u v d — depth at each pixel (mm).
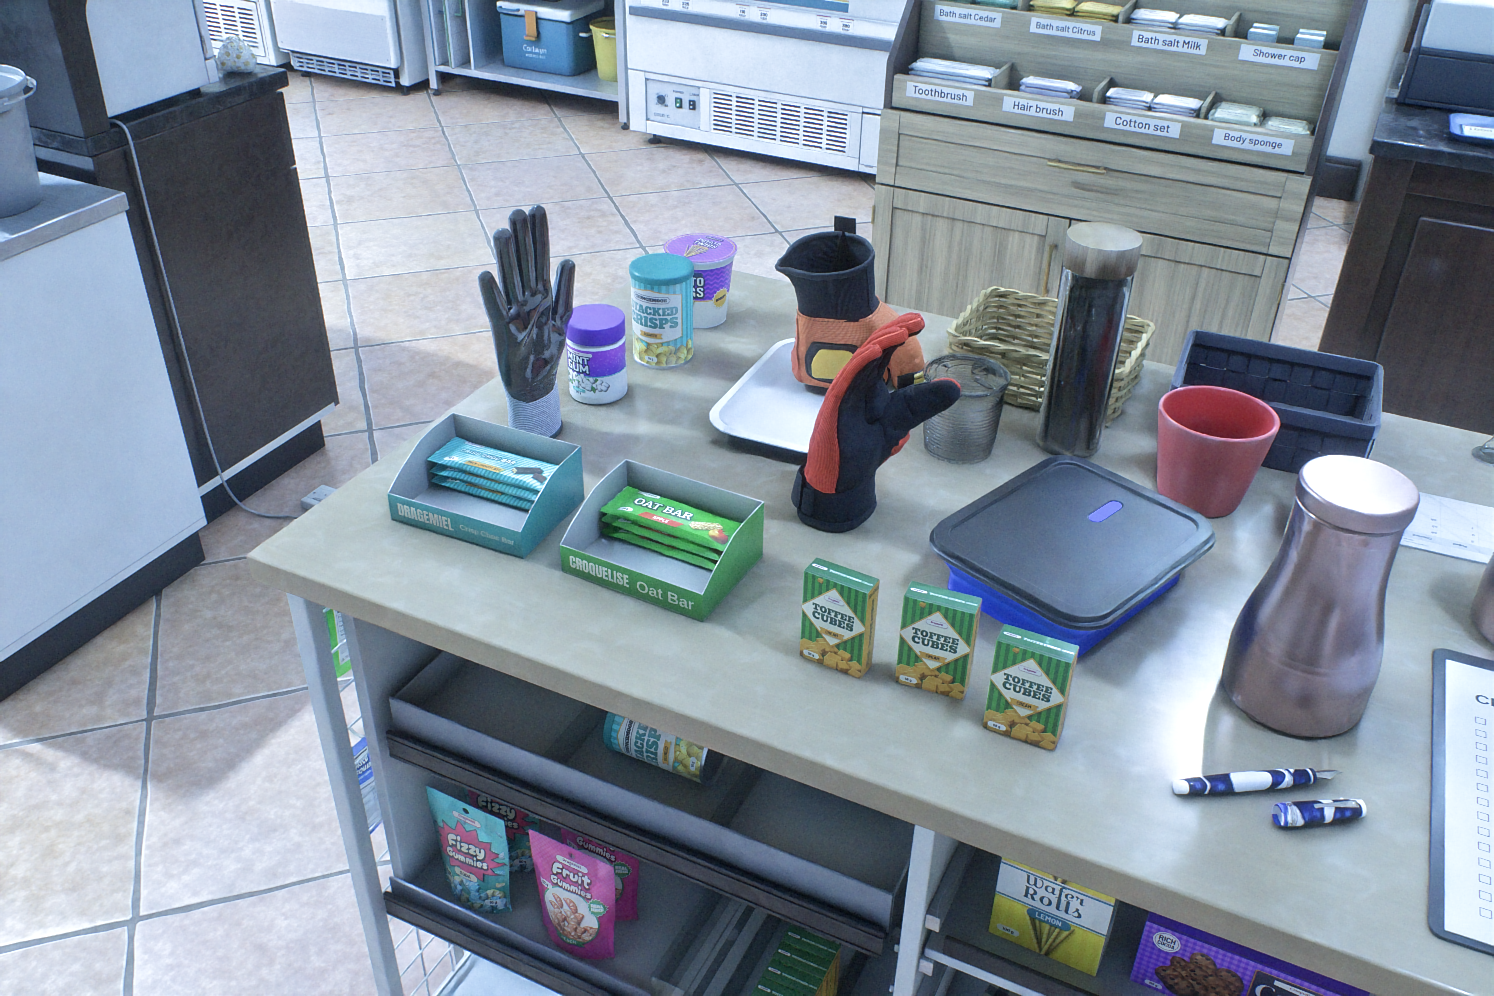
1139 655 1077
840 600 1015
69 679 2358
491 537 1177
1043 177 2748
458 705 1377
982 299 1492
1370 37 4234
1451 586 1164
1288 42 2672
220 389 2686
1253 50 2590
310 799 2127
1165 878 884
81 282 2213
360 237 4078
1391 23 4188
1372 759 982
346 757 1337
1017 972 1095
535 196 4398
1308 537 935
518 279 1235
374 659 1306
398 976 1547
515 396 1292
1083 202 2731
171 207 2455
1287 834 918
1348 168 4441
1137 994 1097
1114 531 1129
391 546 1187
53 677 2361
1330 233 4245
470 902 1451
